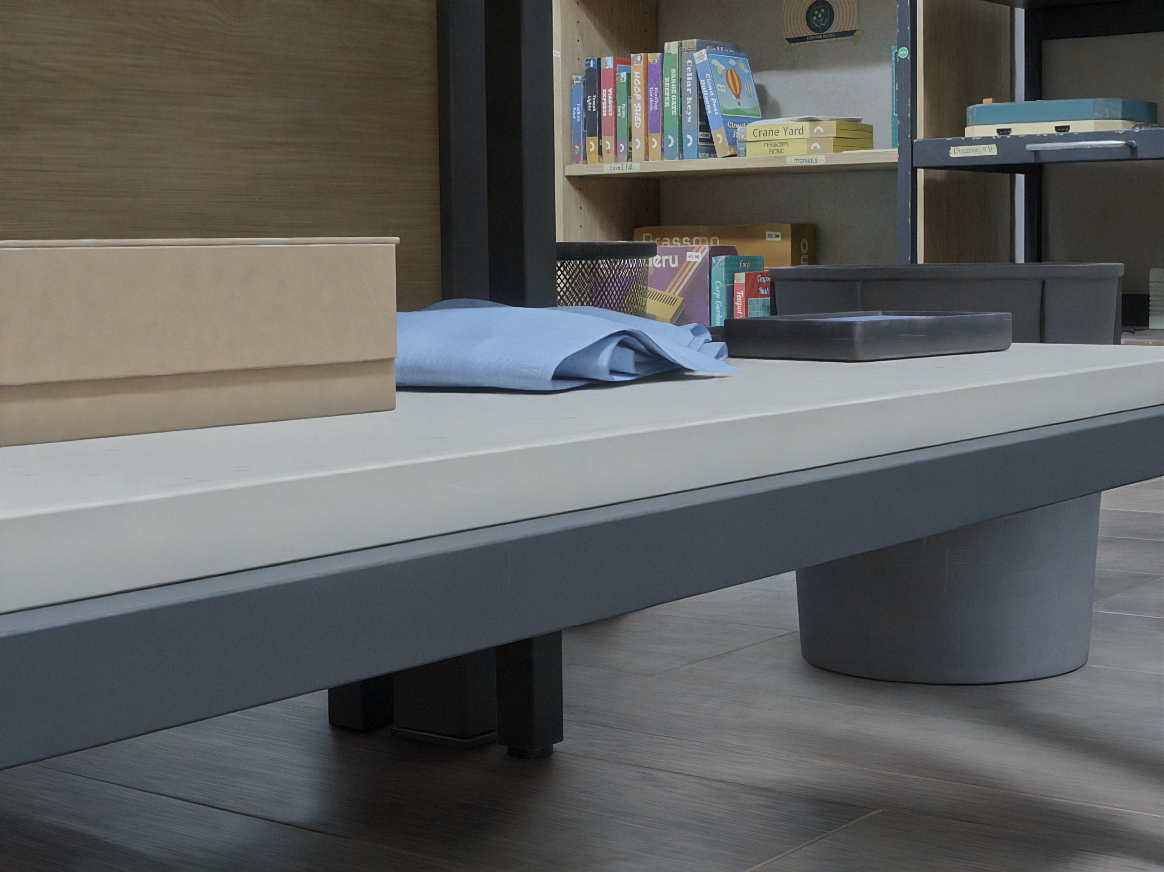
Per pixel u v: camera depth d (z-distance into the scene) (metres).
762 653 1.416
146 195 0.964
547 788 1.067
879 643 1.315
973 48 3.155
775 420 0.562
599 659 1.403
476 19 1.134
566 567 0.466
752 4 3.536
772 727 1.196
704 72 3.309
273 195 1.030
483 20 1.139
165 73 0.969
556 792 1.059
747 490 0.530
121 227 0.952
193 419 0.528
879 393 0.625
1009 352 0.854
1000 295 1.263
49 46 0.914
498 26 1.096
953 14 3.098
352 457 0.451
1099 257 3.216
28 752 0.347
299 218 1.045
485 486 0.464
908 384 0.664
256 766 1.120
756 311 3.333
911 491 0.597
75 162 0.929
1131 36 3.153
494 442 0.482
